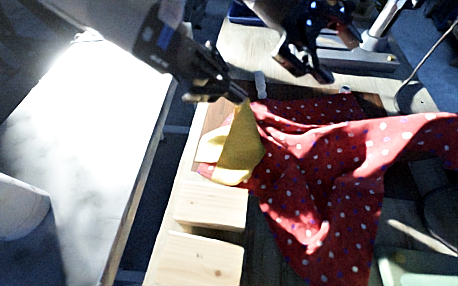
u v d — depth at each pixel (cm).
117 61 58.2
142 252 105.9
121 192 36.3
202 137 44.8
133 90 51.5
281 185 36.0
